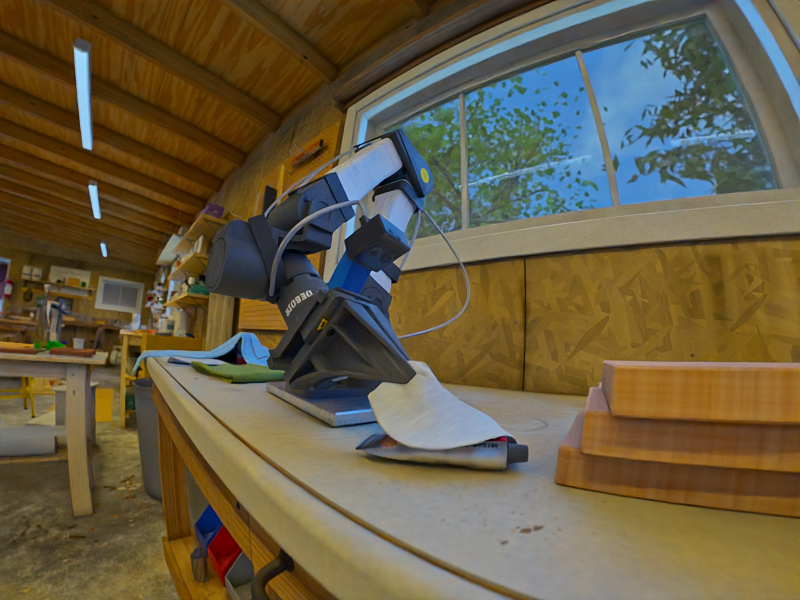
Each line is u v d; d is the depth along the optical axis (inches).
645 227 16.99
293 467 6.33
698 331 14.53
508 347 23.66
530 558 3.34
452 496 5.47
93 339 191.34
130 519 37.71
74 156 66.99
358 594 3.41
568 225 20.85
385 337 8.78
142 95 52.56
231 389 14.93
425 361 28.78
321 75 48.52
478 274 26.18
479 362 25.18
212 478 12.12
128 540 32.55
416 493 5.58
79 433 35.76
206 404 10.89
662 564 2.62
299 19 39.59
